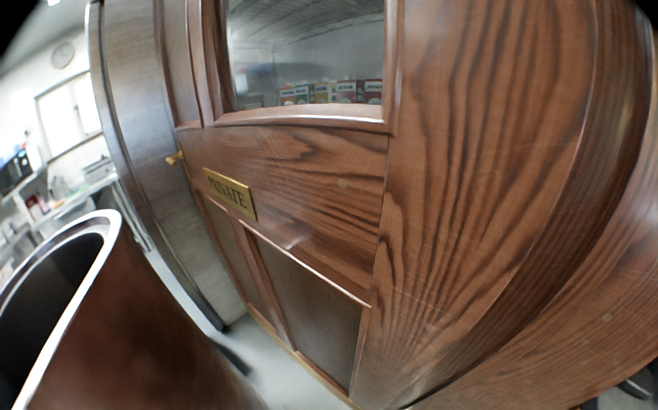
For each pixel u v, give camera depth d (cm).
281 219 27.9
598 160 6.6
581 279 9.5
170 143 55.7
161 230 66.2
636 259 5.7
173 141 56.2
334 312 35.1
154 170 55.1
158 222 63.4
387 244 17.5
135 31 25.6
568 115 5.1
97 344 9.0
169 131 53.4
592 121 5.8
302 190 21.5
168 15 22.9
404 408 47.8
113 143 39.6
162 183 59.3
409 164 12.6
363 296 24.1
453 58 7.4
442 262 14.6
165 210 64.0
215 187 41.2
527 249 9.7
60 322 6.4
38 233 66.6
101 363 8.8
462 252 13.0
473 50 6.5
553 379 14.4
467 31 6.0
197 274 85.5
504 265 11.2
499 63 6.1
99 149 125.1
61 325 6.3
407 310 20.0
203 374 24.2
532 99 6.0
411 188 13.4
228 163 31.1
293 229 27.0
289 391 87.9
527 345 15.1
